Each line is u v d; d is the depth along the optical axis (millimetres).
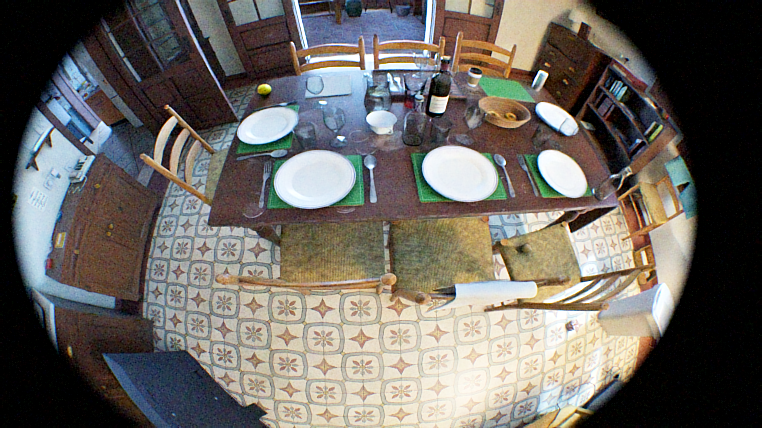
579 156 818
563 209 716
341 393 1054
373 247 1025
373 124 904
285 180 801
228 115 2010
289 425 924
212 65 2130
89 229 937
